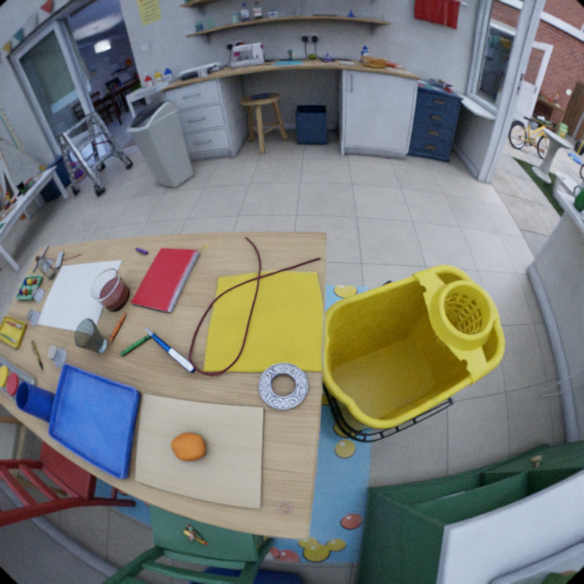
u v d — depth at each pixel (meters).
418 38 1.229
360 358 0.970
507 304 1.045
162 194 1.744
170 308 0.489
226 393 0.403
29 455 0.664
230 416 0.375
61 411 0.361
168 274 0.541
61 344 0.460
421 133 1.680
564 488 0.162
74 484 0.436
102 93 3.828
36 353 0.435
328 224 1.410
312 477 0.318
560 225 0.810
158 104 1.308
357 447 0.793
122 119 3.930
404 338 0.987
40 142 1.950
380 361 0.956
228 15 1.220
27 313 0.483
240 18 1.255
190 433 0.342
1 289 1.414
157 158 1.518
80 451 0.316
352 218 1.428
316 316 0.470
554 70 2.215
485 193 1.578
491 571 0.128
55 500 0.319
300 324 0.464
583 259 0.656
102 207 1.796
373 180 1.641
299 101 1.956
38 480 0.353
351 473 0.738
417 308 0.807
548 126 3.159
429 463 0.714
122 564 0.448
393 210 1.457
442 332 0.554
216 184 1.726
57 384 0.400
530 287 1.083
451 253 1.252
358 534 0.587
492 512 0.196
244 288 0.515
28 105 1.447
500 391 0.814
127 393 0.397
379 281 1.182
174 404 0.386
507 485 0.367
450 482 0.603
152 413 0.375
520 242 1.281
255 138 2.138
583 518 0.117
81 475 0.461
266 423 0.372
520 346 0.908
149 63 1.518
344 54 1.515
